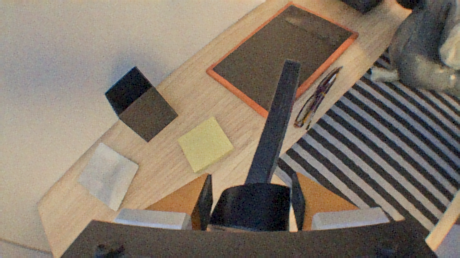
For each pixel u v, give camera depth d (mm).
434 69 344
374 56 475
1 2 279
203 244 77
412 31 346
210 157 465
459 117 364
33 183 519
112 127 579
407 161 369
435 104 392
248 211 132
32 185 519
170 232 83
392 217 339
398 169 369
